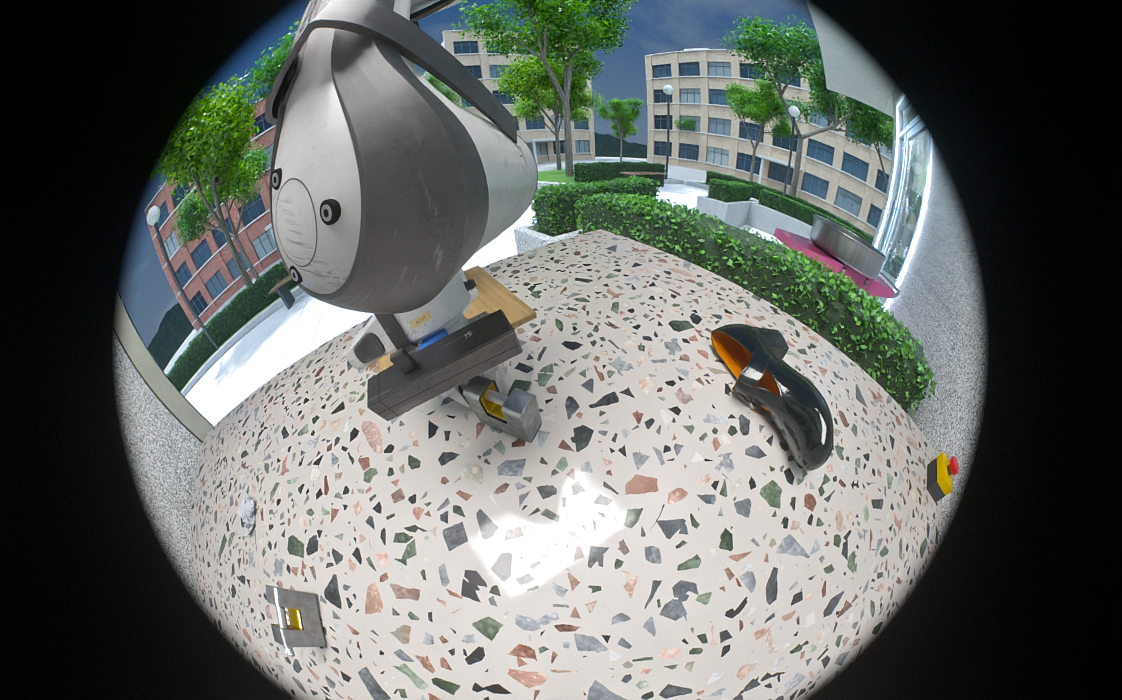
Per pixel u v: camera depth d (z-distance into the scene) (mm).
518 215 156
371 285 65
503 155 93
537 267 611
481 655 106
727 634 89
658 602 137
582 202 1215
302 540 162
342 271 57
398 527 203
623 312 445
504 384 348
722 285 499
